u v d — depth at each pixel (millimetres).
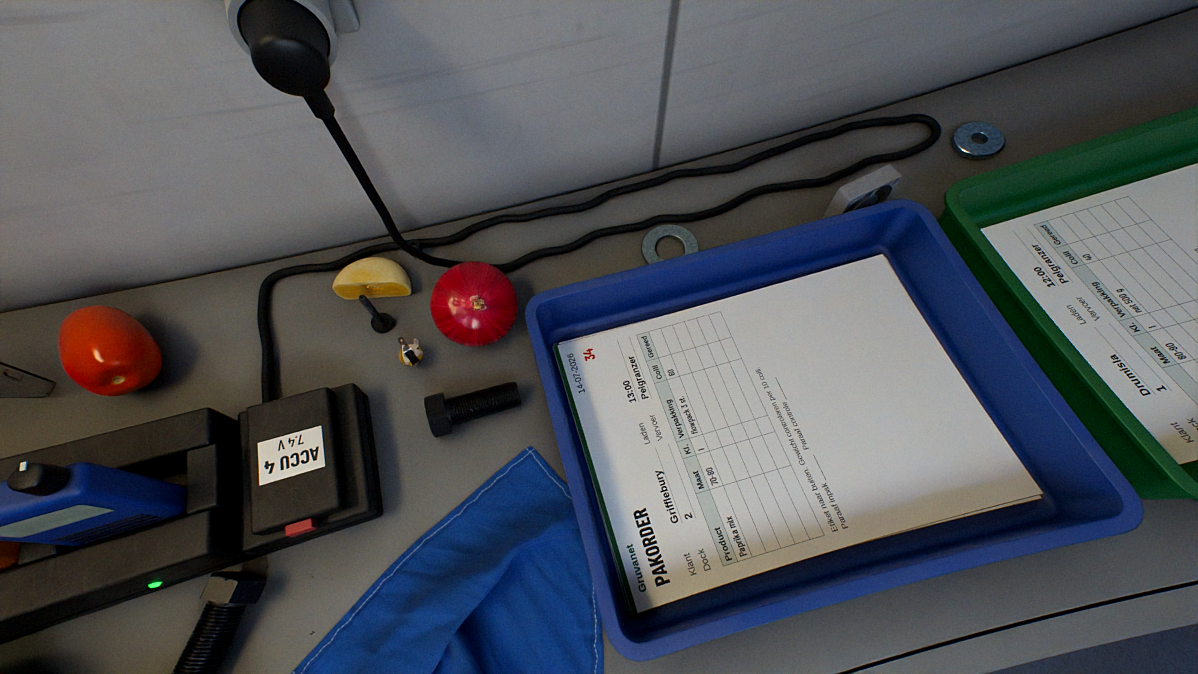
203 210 463
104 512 347
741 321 481
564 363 467
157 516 377
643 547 408
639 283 459
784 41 481
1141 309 481
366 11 366
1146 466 404
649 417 447
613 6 408
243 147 424
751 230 527
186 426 405
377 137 444
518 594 401
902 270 497
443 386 468
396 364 476
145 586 390
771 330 477
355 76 399
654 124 514
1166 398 451
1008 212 523
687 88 490
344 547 418
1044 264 499
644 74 464
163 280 518
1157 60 589
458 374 472
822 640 391
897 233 493
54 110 377
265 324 485
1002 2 527
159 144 409
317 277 511
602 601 354
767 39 474
